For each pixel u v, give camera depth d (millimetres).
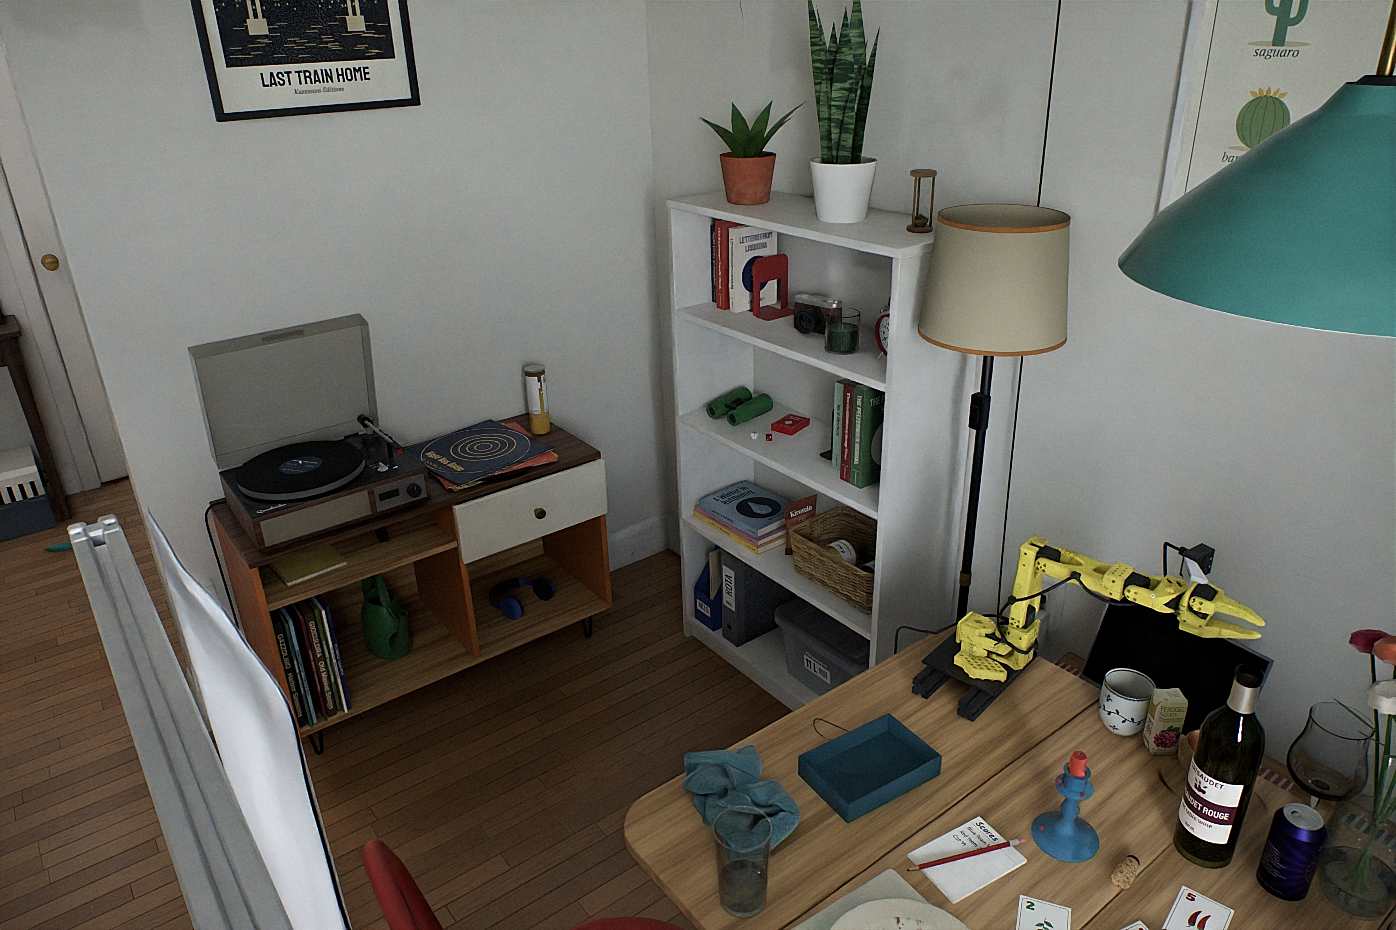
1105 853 1284
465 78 2537
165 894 2165
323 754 2579
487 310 2793
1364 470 1590
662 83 2825
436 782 2475
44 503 3752
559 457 2664
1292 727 1813
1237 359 1710
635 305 3108
